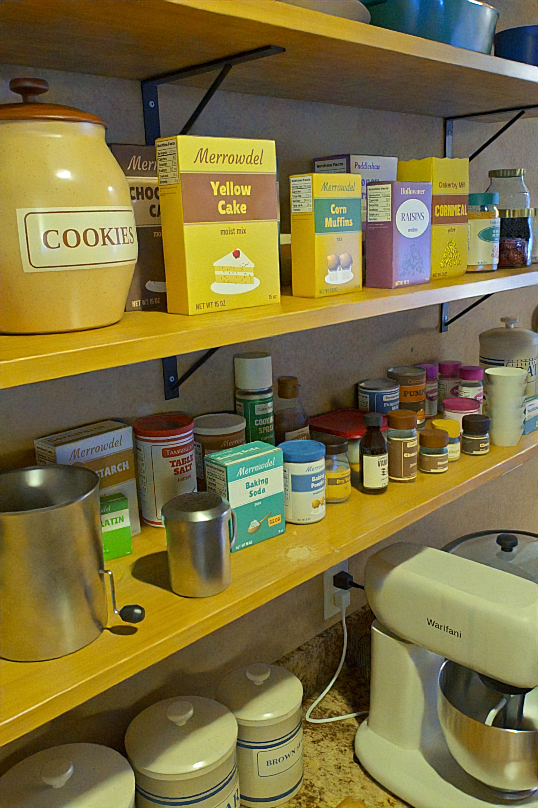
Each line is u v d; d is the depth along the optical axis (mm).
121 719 1082
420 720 1170
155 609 771
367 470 1053
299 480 949
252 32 720
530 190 1728
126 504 884
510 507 1915
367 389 1294
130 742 987
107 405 981
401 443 1083
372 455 1044
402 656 1145
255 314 770
